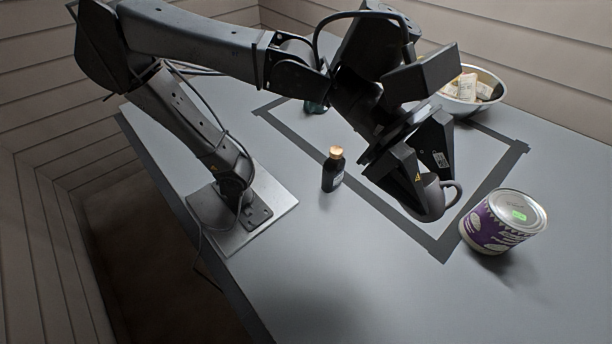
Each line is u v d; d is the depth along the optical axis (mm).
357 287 477
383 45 244
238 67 285
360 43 252
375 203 602
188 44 272
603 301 459
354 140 750
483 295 466
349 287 477
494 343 418
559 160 690
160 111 357
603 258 511
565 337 423
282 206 586
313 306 456
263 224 555
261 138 759
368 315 446
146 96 338
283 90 297
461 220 557
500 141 743
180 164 691
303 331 431
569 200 604
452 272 494
